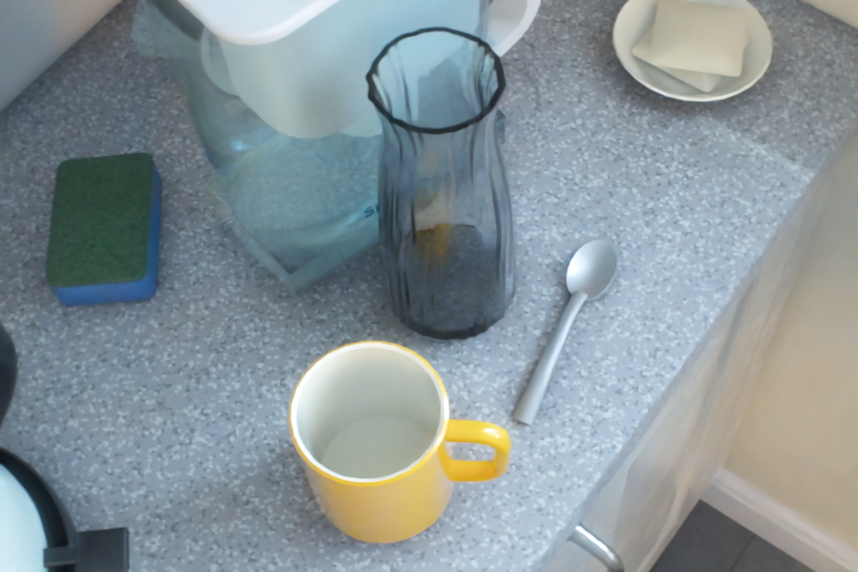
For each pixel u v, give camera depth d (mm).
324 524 725
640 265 799
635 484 978
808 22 892
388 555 714
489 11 829
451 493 721
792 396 1344
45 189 854
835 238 1092
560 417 750
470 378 766
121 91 893
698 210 817
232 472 744
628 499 990
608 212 820
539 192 830
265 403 765
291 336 787
